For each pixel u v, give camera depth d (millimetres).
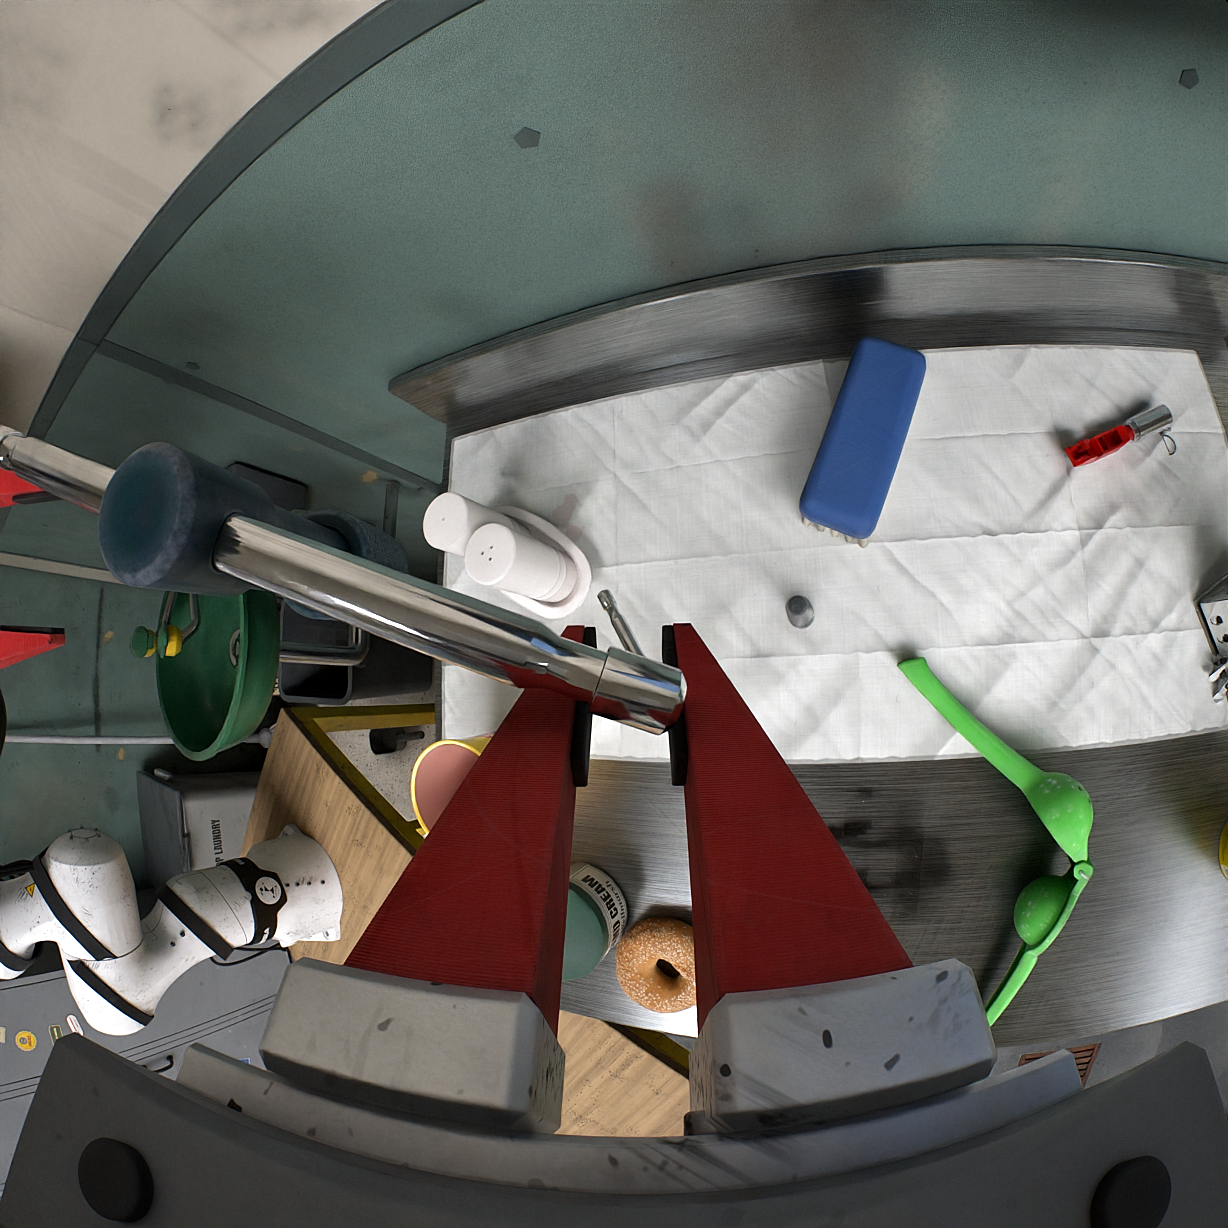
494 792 62
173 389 410
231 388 434
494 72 172
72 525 742
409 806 1618
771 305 342
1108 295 239
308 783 678
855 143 203
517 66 169
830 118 189
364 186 236
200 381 407
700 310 355
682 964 353
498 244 304
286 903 563
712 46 156
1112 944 235
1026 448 308
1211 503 232
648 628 420
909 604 341
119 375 360
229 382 423
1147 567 260
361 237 279
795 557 378
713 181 248
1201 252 165
